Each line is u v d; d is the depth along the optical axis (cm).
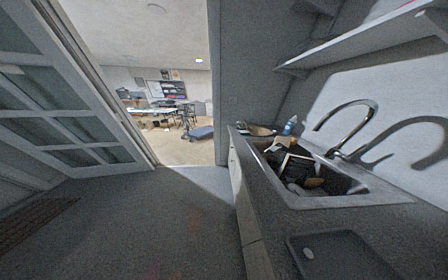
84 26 158.4
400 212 28.0
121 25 153.6
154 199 104.2
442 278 17.7
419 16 21.5
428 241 22.3
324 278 17.3
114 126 93.2
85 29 166.0
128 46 223.0
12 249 69.1
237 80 83.1
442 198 29.1
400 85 35.4
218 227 83.5
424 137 31.5
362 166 45.1
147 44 211.4
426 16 21.3
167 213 92.3
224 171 145.0
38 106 74.4
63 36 61.2
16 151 93.3
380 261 18.9
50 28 55.9
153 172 139.6
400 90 35.4
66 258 66.0
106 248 70.7
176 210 94.9
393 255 20.2
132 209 94.7
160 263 65.1
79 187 114.9
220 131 115.9
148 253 69.0
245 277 60.9
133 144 109.3
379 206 29.4
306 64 58.5
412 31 28.0
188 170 145.0
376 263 19.0
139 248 71.1
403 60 34.8
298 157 44.8
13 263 63.5
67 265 63.4
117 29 163.7
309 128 70.8
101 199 102.7
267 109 102.0
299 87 78.7
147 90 452.2
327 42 37.3
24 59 59.0
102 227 81.6
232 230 81.9
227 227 83.7
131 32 170.8
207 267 64.1
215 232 80.5
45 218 85.8
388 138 38.1
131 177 130.4
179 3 113.5
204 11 123.5
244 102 95.6
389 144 37.9
